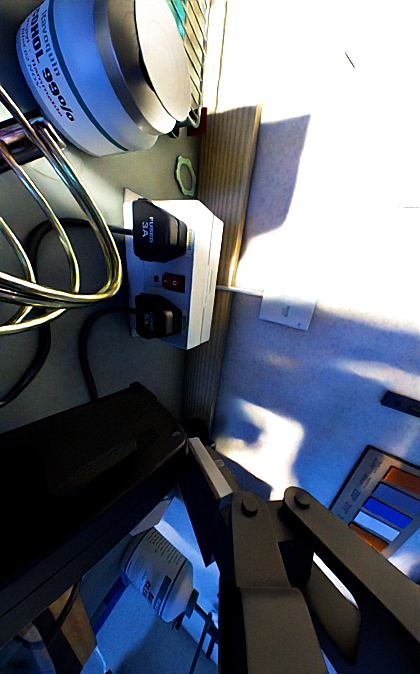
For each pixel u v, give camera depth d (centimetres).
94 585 33.0
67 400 19.5
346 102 19.3
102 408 7.2
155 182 21.3
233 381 36.4
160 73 9.9
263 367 32.5
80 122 11.9
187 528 62.1
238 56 21.0
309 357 28.3
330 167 21.2
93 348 20.4
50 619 17.3
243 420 37.9
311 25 19.2
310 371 28.8
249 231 27.5
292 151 22.7
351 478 29.4
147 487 5.3
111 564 36.0
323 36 19.0
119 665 81.1
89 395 21.6
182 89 11.2
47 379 17.3
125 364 25.0
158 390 33.3
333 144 20.6
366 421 27.0
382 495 27.5
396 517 27.5
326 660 43.8
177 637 89.7
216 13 20.9
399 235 20.3
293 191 23.7
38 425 7.4
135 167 18.9
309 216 23.5
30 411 16.9
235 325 32.8
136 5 8.0
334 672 42.5
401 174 18.8
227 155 24.3
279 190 24.4
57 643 19.1
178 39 10.0
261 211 26.0
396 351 23.1
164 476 5.8
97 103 10.6
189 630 89.5
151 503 5.5
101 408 7.2
